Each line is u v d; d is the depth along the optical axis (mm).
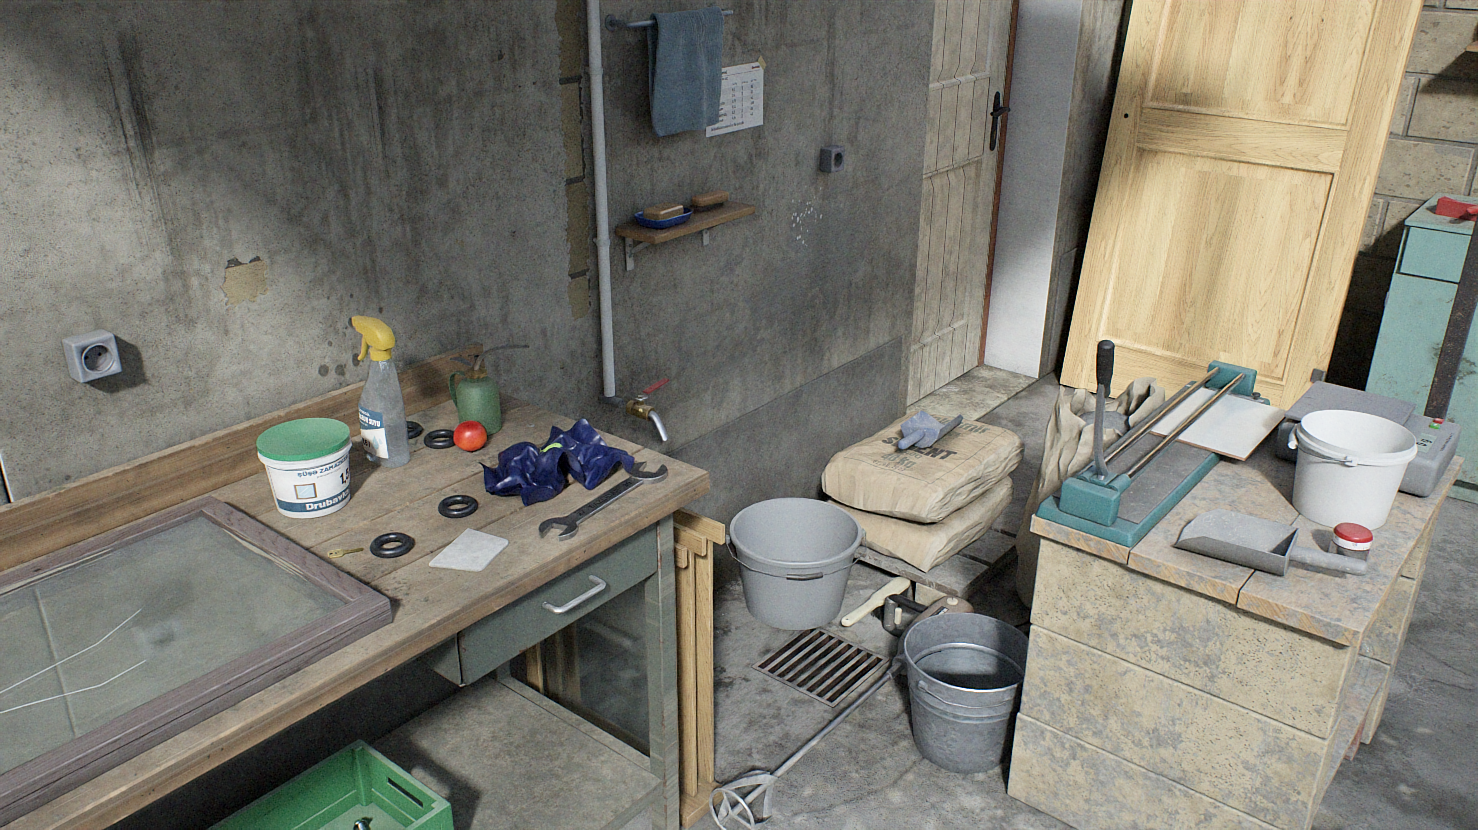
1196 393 2654
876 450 3240
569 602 1820
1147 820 2293
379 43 1998
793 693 2816
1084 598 2231
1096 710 2291
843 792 2511
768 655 2954
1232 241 4063
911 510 3061
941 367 4467
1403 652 2976
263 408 2011
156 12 1706
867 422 3630
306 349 2045
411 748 2305
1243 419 2531
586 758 2280
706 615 2324
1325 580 2013
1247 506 2251
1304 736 2033
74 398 1761
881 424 3703
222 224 1868
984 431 3338
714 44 2529
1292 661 2006
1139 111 4182
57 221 1677
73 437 1775
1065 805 2411
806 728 2700
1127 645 2203
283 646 1478
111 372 1755
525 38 2234
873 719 2730
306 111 1928
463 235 2244
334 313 2070
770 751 2628
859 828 2415
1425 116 3811
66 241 1694
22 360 1690
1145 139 4186
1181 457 2379
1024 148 4343
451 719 2385
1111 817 2346
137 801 1319
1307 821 2084
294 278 1991
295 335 2021
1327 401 2445
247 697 1443
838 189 3187
